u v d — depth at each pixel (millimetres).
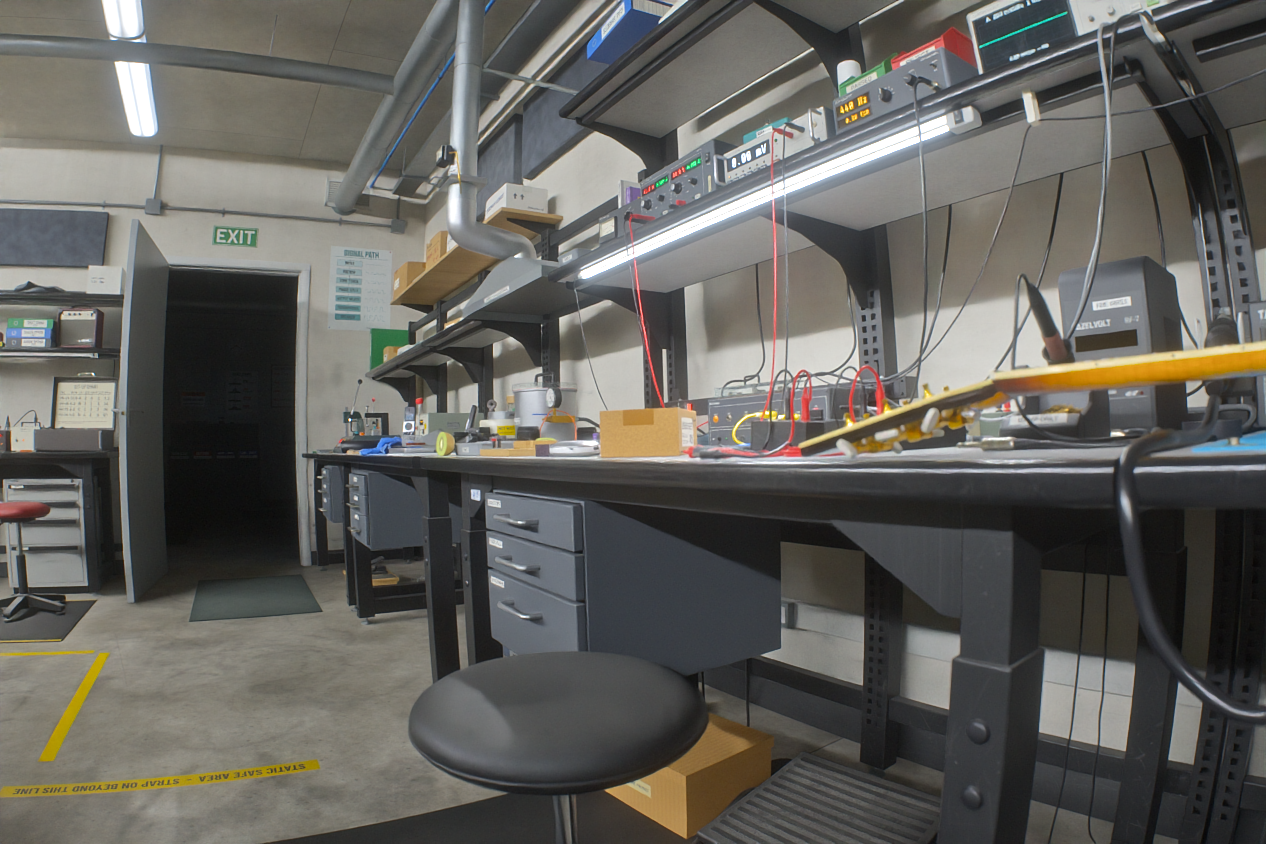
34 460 2830
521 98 3423
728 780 1272
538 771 570
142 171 3753
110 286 3399
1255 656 759
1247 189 868
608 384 2629
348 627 2790
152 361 3516
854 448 578
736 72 1679
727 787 1269
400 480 2491
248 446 8298
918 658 1457
